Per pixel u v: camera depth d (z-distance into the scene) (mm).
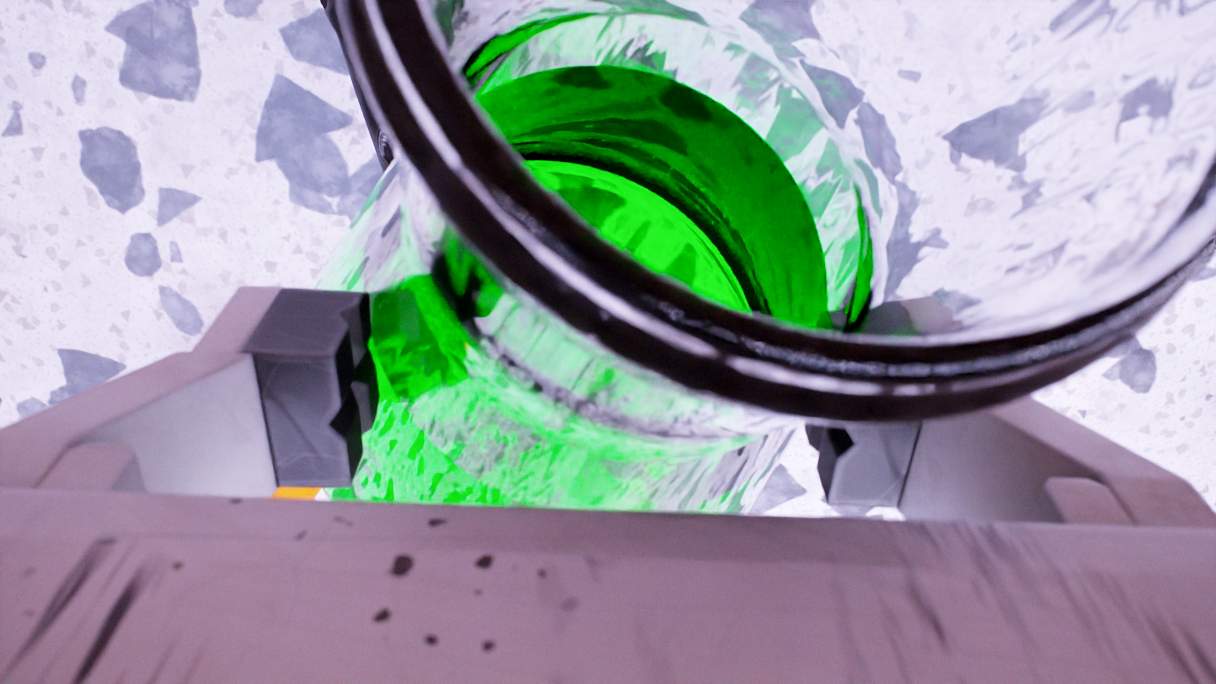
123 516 59
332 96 337
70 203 352
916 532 62
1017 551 60
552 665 50
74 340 378
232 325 97
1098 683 51
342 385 97
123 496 61
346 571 55
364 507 62
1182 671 52
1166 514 76
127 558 55
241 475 96
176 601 53
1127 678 52
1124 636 54
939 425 95
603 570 56
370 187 353
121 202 353
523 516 61
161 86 334
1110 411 408
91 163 346
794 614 54
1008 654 53
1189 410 409
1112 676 52
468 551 57
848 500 103
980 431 90
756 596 55
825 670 51
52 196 351
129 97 335
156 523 59
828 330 106
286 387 95
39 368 383
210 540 57
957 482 95
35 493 61
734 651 52
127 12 322
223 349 92
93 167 346
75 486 72
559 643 52
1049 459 84
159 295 370
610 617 53
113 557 55
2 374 384
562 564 57
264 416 97
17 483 72
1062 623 55
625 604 54
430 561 56
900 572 58
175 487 88
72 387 388
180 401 86
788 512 428
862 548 60
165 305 372
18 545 56
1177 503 77
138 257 363
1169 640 54
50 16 322
